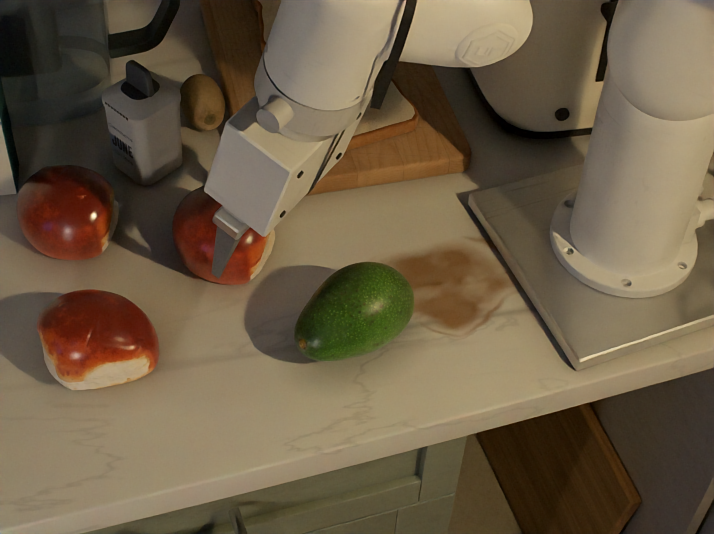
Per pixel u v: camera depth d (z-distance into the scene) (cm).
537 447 165.1
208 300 97.3
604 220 94.4
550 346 95.3
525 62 105.0
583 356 92.9
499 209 103.4
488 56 75.2
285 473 88.4
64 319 88.4
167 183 106.1
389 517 105.6
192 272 99.2
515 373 93.4
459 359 94.2
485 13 72.5
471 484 176.0
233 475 86.5
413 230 103.3
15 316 95.4
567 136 110.9
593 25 101.9
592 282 97.2
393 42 72.6
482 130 112.3
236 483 87.3
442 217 104.5
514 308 97.9
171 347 93.9
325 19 70.7
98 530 93.7
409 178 107.1
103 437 88.1
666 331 95.0
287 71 75.7
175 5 107.2
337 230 103.0
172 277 98.8
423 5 71.3
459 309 97.5
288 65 75.3
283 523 100.4
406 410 90.7
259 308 96.9
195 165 107.8
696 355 95.5
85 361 88.0
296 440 88.6
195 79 108.5
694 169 89.3
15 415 89.0
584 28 101.9
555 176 106.4
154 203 104.4
